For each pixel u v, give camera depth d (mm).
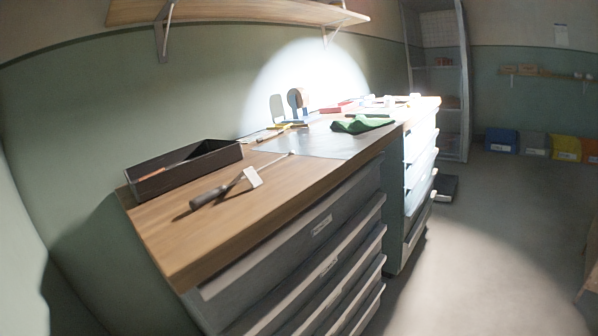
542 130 2270
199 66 774
